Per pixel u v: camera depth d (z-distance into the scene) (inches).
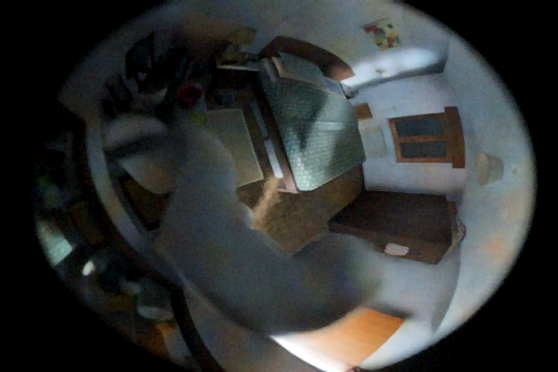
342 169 65.85
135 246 10.74
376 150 106.75
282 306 2.00
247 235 3.95
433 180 75.74
